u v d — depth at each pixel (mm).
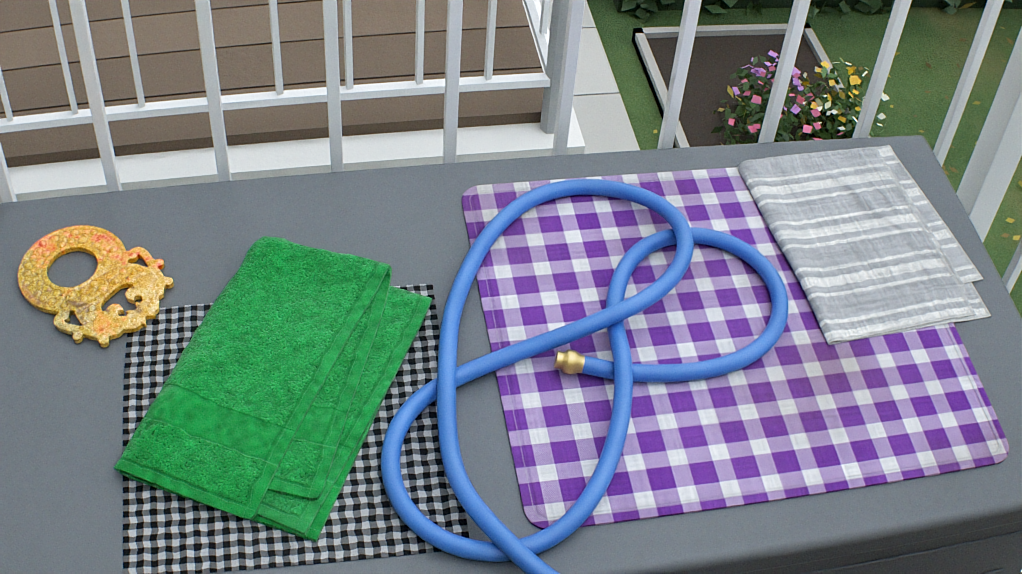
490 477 936
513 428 965
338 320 1005
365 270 1035
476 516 882
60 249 1050
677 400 993
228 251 1070
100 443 929
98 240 1060
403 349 999
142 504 895
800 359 1029
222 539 882
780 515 928
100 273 1034
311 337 990
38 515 880
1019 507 945
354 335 1000
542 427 967
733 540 911
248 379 960
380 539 893
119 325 998
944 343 1051
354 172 1146
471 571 881
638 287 1070
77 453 921
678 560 898
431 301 1042
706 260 1097
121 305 1022
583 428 969
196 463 904
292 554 878
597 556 896
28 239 1064
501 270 1073
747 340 1039
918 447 974
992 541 1008
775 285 1064
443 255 1084
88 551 865
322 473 912
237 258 1066
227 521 892
